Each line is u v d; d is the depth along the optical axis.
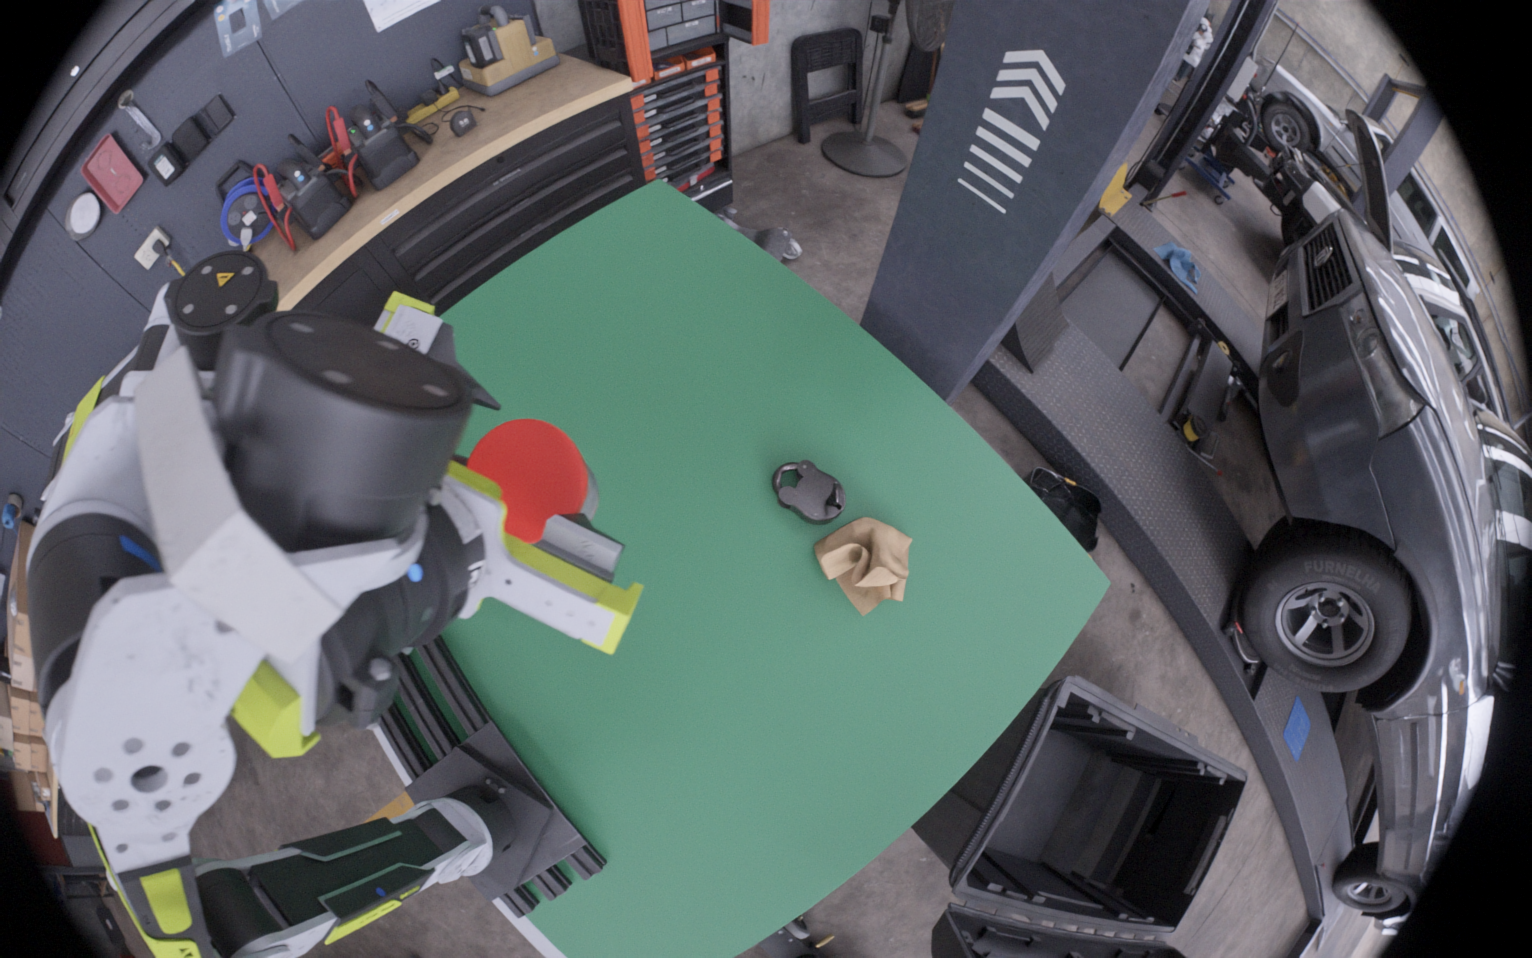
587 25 0.965
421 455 0.089
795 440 0.634
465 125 0.878
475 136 0.886
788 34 1.620
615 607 0.190
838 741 0.508
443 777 0.442
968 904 0.690
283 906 0.113
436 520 0.149
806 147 2.188
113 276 0.450
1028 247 0.492
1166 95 3.460
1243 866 0.865
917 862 1.134
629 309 0.713
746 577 0.575
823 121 2.297
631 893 0.441
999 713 0.509
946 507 0.600
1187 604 1.238
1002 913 0.671
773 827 0.473
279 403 0.063
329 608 0.077
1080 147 0.339
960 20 0.321
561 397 0.662
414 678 0.517
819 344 0.685
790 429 0.639
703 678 0.536
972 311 0.649
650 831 0.472
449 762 0.449
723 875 0.452
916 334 0.793
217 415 0.058
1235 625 1.149
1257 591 0.997
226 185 0.660
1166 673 1.276
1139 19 0.176
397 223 0.865
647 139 1.336
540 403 0.660
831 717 0.518
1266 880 0.769
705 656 0.545
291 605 0.066
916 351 0.824
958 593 0.563
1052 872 0.993
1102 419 1.434
